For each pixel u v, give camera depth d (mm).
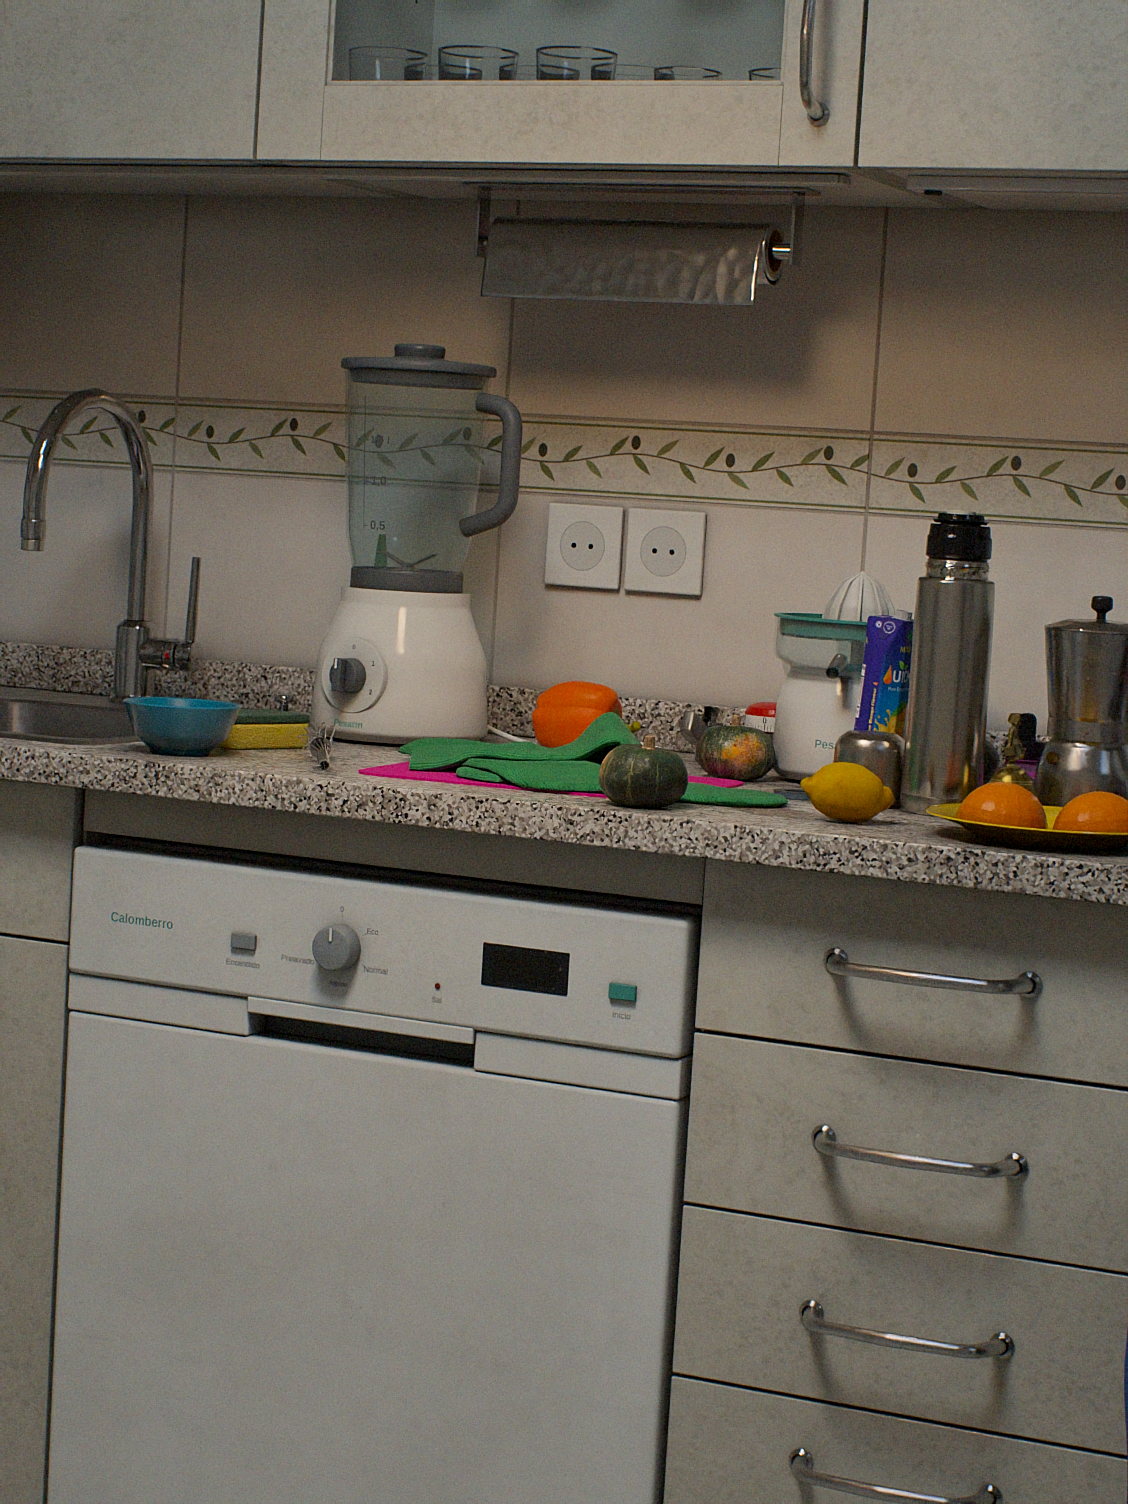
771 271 2941
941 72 2680
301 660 3355
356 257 3303
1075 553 2989
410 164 2924
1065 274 2979
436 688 3006
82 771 2744
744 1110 2537
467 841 2643
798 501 3106
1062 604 2997
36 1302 2842
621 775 2552
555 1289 2610
